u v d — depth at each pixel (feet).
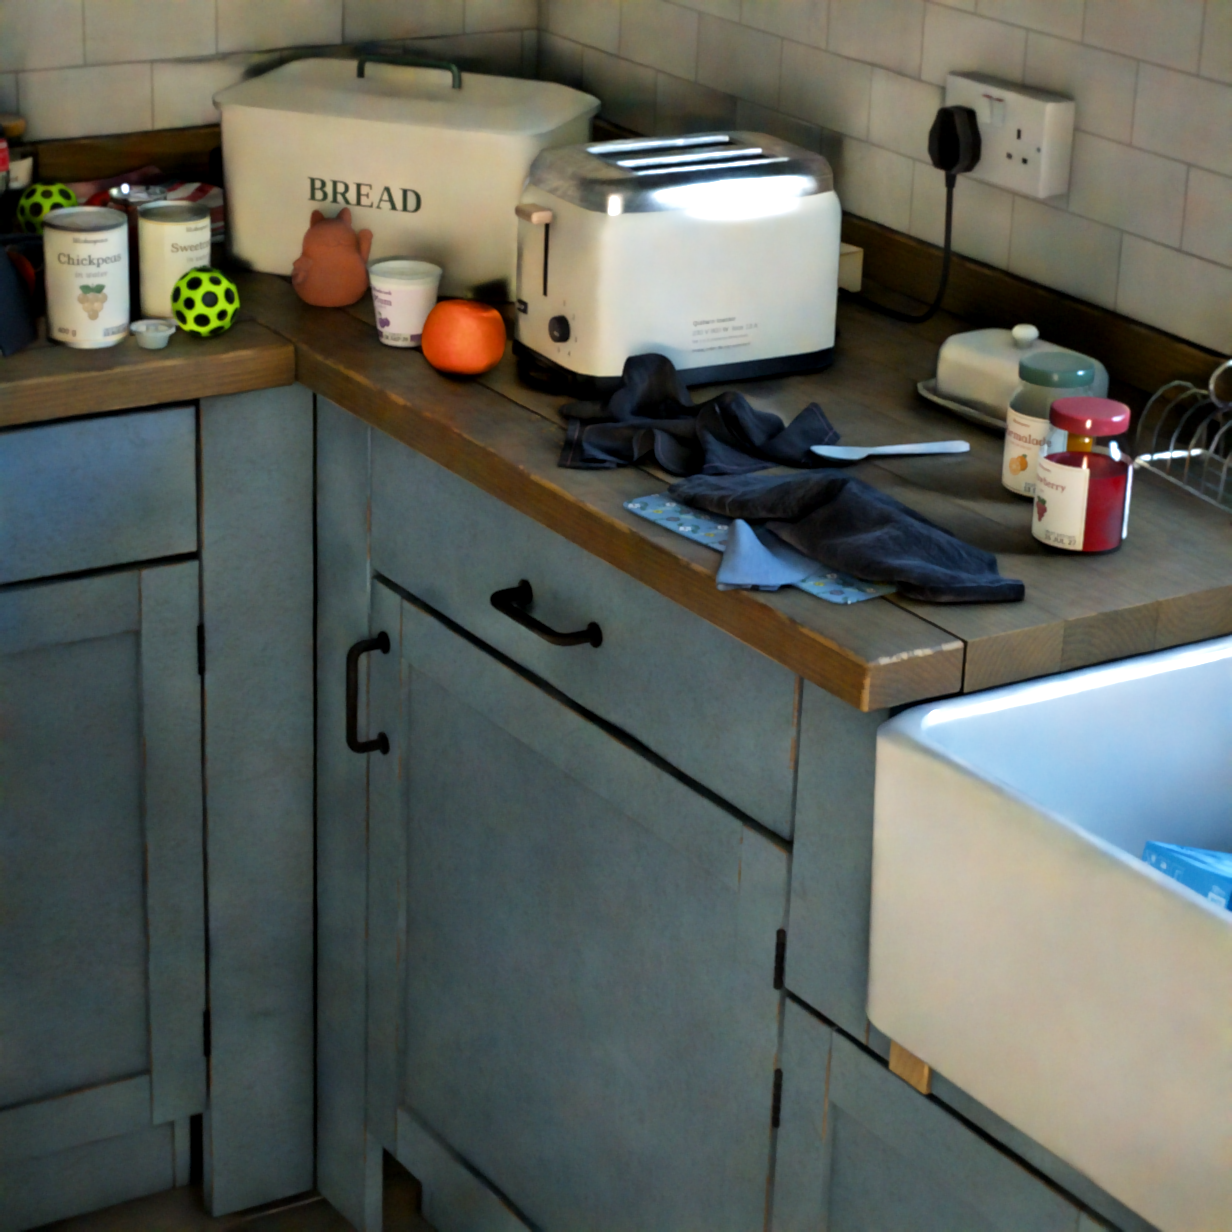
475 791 9.279
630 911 8.618
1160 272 9.175
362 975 10.094
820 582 7.664
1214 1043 6.394
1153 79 9.063
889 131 10.165
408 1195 10.690
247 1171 10.522
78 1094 10.058
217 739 9.900
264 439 9.636
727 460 8.455
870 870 7.542
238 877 10.114
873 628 7.411
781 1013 8.012
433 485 9.117
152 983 10.070
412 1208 10.614
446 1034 9.715
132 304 9.786
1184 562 7.910
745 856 8.010
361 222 9.980
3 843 9.643
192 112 11.270
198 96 11.262
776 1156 8.126
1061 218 9.511
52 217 9.341
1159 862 7.339
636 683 8.328
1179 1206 6.590
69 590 9.447
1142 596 7.673
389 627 9.513
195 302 9.382
